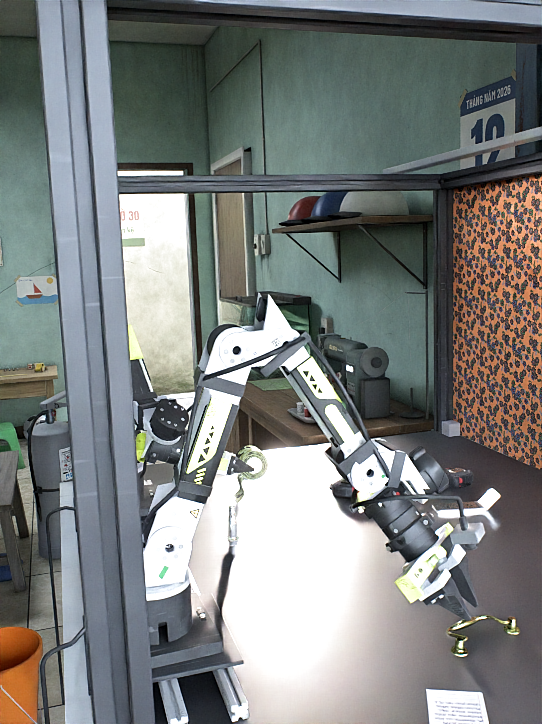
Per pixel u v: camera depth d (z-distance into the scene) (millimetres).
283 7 438
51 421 3266
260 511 1442
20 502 3500
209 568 1189
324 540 1286
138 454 1274
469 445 1859
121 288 432
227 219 5115
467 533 919
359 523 1360
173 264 6908
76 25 413
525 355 1658
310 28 477
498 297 1742
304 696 837
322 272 3556
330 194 2833
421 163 1674
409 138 2621
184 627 905
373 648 933
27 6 4550
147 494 1446
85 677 897
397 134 2705
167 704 799
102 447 450
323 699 830
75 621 1037
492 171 1673
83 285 434
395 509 960
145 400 1313
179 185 1694
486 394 1824
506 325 1719
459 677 863
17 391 5016
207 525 1378
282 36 3835
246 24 464
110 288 430
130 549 455
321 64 3354
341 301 3355
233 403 885
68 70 415
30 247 5368
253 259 4699
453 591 924
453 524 1338
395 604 1046
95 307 437
